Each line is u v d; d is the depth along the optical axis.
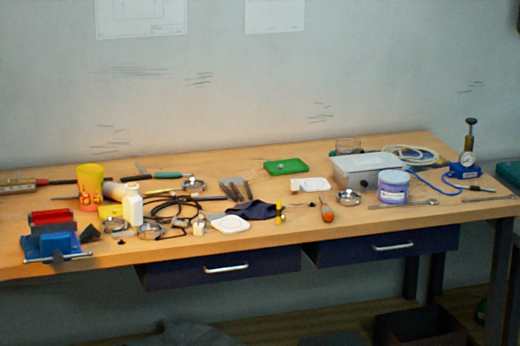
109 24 3.294
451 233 3.185
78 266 2.797
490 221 3.488
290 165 3.438
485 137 3.906
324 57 3.574
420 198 3.212
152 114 3.453
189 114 3.495
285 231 2.970
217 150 3.561
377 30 3.599
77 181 3.262
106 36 3.305
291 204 3.147
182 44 3.396
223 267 2.975
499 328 3.388
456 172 3.365
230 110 3.537
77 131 3.393
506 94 3.864
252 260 2.997
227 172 3.377
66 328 3.648
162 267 2.913
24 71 3.265
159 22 3.343
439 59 3.719
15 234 2.915
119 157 3.473
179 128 3.502
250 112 3.563
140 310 3.715
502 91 3.854
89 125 3.398
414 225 3.094
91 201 3.052
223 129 3.555
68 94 3.337
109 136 3.434
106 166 3.404
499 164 3.797
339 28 3.551
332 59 3.586
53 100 3.329
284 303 3.898
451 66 3.746
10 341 3.598
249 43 3.468
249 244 2.939
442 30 3.680
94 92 3.362
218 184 3.282
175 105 3.467
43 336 3.631
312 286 3.910
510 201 3.205
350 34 3.572
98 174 3.027
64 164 3.412
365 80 3.657
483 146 3.918
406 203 3.156
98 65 3.333
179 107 3.474
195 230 2.926
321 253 3.063
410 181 3.339
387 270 3.991
